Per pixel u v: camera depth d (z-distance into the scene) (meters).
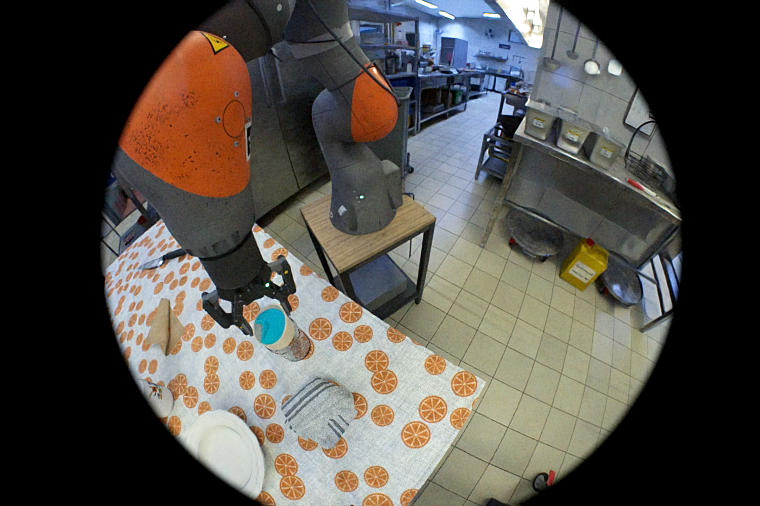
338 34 0.290
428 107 3.130
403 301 1.110
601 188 1.198
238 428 0.233
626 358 0.816
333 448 0.251
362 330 0.401
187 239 0.146
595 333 0.983
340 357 0.364
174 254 0.508
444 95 3.372
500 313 1.167
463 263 1.426
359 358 0.364
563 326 1.057
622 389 0.700
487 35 5.656
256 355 0.354
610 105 0.832
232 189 0.159
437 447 0.252
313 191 2.038
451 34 6.352
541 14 2.359
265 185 1.510
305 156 1.709
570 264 1.187
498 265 1.403
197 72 0.084
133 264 0.500
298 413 0.276
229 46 0.105
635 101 0.685
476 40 6.033
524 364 0.945
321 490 0.198
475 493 0.537
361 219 0.678
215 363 0.329
